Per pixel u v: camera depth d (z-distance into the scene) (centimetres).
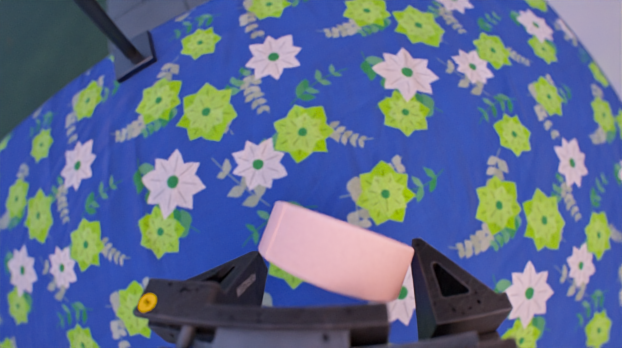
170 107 27.7
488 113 26.5
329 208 24.5
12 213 25.1
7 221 24.9
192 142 26.5
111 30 23.6
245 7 31.1
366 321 6.7
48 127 28.1
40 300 22.3
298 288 22.8
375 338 7.1
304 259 9.4
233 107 27.3
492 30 29.7
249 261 11.8
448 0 31.0
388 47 28.8
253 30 30.0
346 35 29.3
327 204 24.6
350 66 28.2
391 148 25.8
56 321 21.7
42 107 29.1
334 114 26.8
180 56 29.5
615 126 25.9
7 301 22.0
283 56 28.8
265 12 30.7
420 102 27.0
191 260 23.6
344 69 28.1
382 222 24.1
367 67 28.1
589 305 20.4
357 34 29.4
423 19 30.0
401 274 10.1
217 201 25.0
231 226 24.3
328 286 9.0
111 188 25.6
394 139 26.0
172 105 27.7
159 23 146.7
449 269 10.1
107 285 23.0
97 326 21.8
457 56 28.5
